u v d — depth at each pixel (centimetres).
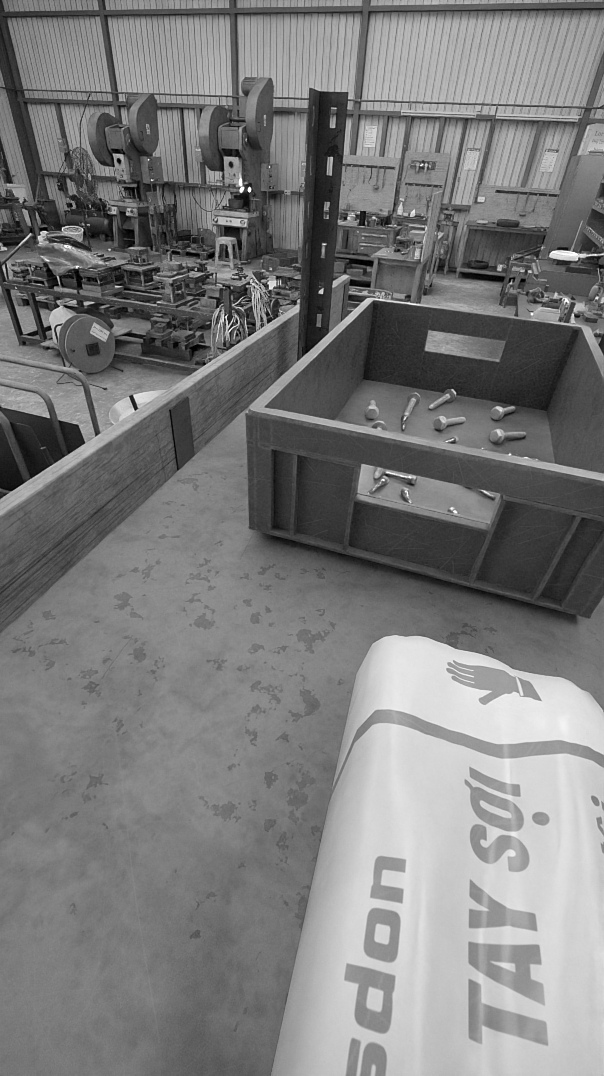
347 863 16.1
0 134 1002.0
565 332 57.7
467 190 860.8
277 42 830.2
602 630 35.3
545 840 16.6
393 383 68.5
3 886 21.6
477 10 726.9
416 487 47.3
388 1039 12.4
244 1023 18.6
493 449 54.4
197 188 1009.4
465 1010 13.5
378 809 16.9
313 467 36.3
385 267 521.1
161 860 22.7
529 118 746.4
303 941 19.0
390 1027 12.6
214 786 25.4
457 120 811.6
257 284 432.6
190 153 975.0
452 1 732.4
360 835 16.5
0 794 24.6
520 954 14.4
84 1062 17.6
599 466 38.3
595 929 14.6
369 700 21.3
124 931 20.6
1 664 30.7
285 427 34.1
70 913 21.0
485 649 33.4
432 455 31.6
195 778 25.7
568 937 14.4
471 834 16.8
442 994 13.3
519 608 36.7
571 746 19.0
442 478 32.3
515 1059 12.8
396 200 896.8
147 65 911.4
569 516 31.7
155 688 29.8
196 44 867.8
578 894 15.2
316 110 60.9
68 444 231.9
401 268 516.5
